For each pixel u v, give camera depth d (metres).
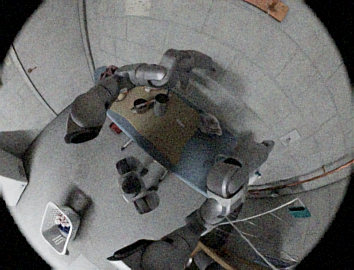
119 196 0.899
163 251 0.080
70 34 0.542
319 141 0.218
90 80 1.340
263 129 0.483
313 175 0.293
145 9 0.352
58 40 0.460
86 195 0.776
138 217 0.835
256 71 0.335
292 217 0.346
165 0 0.277
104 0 0.324
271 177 0.633
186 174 0.363
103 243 0.542
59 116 1.077
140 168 0.563
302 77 0.189
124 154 1.148
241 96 0.464
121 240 0.634
